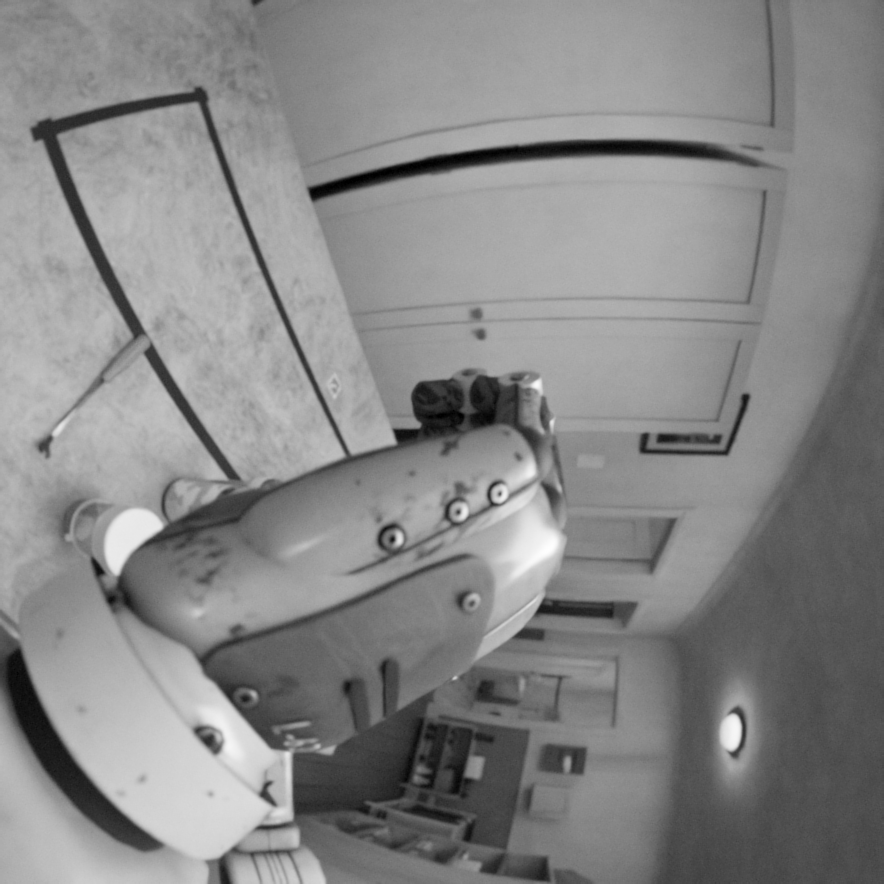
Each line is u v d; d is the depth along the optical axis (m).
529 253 1.015
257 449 0.673
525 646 4.220
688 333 1.039
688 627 3.452
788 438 1.690
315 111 0.806
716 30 0.453
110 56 0.258
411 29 0.624
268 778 0.236
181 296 0.491
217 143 0.492
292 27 0.631
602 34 0.551
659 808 2.566
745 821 1.343
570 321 1.123
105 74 0.266
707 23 0.449
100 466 0.385
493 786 3.151
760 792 1.349
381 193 0.967
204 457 0.556
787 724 1.382
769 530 2.108
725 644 2.525
